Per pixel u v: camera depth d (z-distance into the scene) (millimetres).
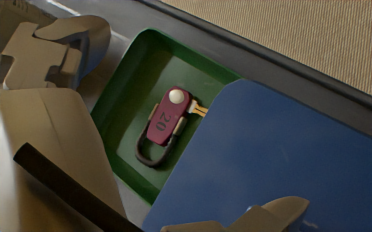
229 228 209
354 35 1411
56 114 188
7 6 663
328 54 1448
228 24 1672
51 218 165
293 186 370
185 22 605
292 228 223
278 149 382
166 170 583
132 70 635
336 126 358
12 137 177
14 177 169
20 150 161
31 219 164
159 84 613
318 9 1491
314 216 356
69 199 161
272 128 388
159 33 601
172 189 432
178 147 580
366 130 463
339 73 1419
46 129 181
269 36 1573
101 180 176
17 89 199
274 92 392
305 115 374
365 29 1395
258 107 398
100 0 708
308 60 1482
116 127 640
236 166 400
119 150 630
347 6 1438
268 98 394
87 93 688
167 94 592
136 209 604
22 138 177
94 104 639
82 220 167
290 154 375
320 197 356
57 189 161
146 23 649
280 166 378
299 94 509
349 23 1426
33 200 165
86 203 160
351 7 1431
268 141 388
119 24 677
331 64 1438
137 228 161
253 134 396
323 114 367
